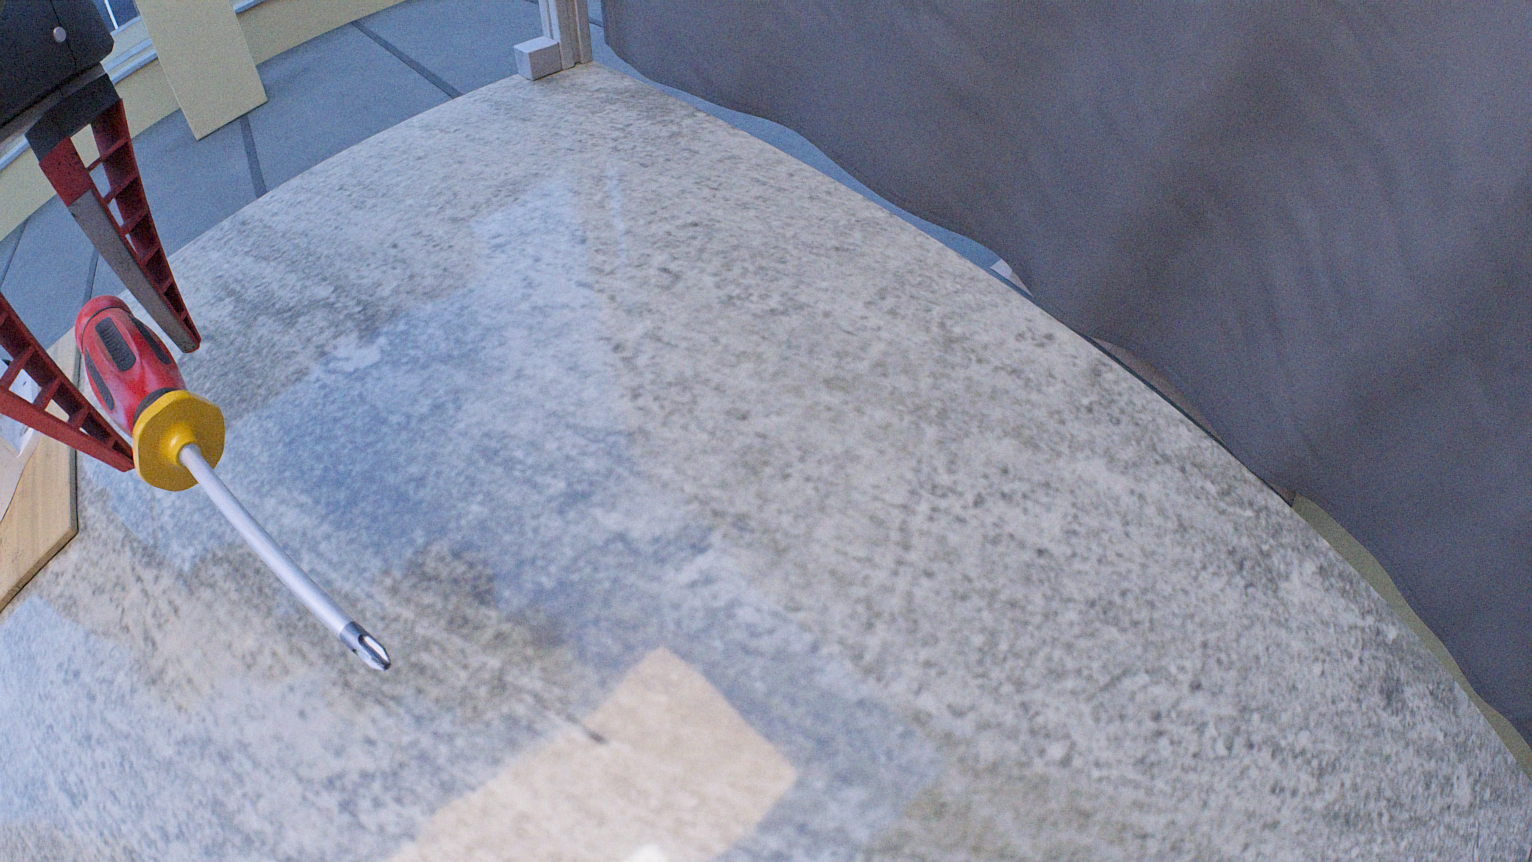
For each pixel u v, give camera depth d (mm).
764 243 401
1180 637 244
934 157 386
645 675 233
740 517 280
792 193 440
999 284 391
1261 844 173
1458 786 155
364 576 246
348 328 341
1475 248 139
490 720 215
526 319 350
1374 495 251
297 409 301
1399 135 158
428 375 321
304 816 174
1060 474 301
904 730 223
